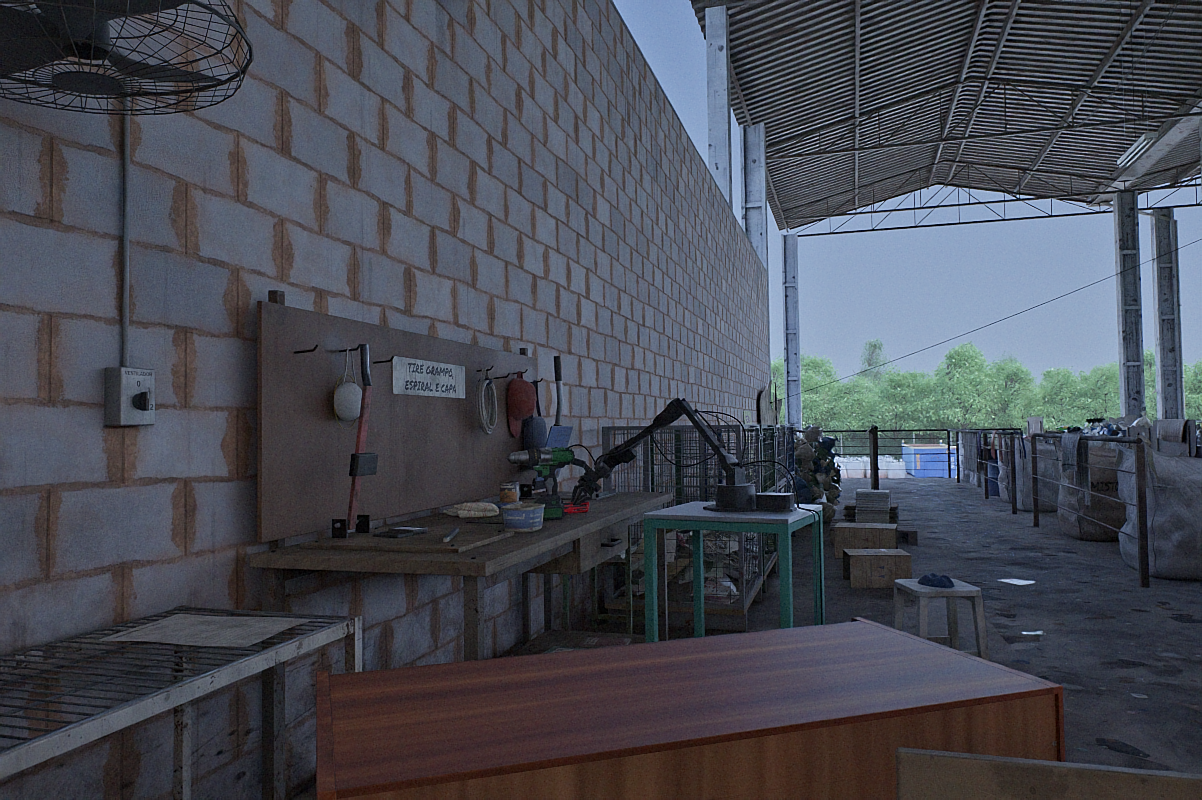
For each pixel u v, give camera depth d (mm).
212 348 2033
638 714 933
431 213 3116
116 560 1755
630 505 3155
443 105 3229
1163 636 4453
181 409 1935
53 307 1631
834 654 1166
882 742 934
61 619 1631
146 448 1837
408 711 954
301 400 2241
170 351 1908
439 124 3194
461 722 916
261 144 2221
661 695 998
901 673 1073
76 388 1675
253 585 2151
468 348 3223
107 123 1760
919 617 3476
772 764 890
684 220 7896
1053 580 6068
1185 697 3469
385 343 2651
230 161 2108
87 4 1235
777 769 892
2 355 1531
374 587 2689
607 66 5468
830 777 912
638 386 6055
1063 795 379
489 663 1146
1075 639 4417
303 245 2381
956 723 967
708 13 11208
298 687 2314
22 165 1576
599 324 5156
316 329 2311
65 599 1640
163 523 1877
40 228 1608
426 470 2885
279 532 2143
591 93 5110
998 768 389
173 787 1777
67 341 1658
